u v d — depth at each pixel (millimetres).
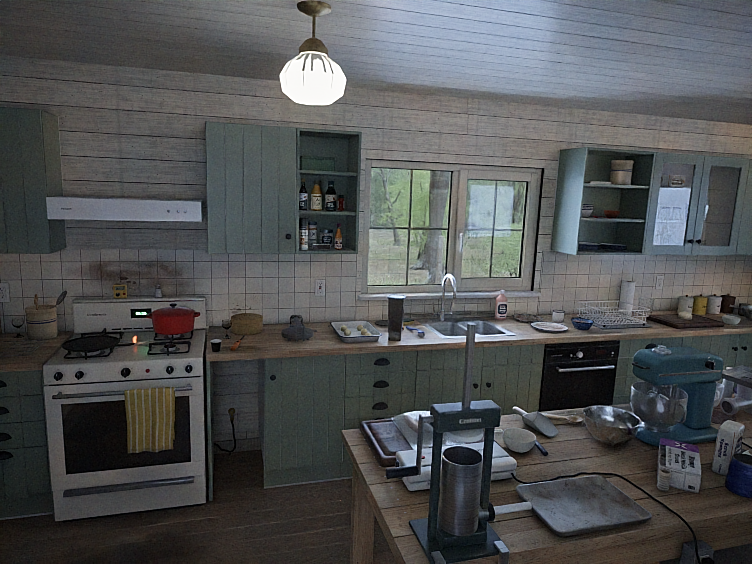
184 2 1965
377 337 3258
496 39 2286
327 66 1906
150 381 2778
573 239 3822
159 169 3241
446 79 3120
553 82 3095
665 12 1886
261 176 3123
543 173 3990
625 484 1751
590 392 3715
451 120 3702
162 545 2700
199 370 2844
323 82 1902
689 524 1563
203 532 2813
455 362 3386
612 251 3979
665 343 3841
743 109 3743
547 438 2065
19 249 2825
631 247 4060
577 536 1472
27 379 2710
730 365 4059
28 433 2756
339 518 2975
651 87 3134
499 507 1463
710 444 2065
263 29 2265
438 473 1380
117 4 2015
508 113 3812
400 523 1501
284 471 3262
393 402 3314
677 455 1823
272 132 3096
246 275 3491
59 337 3116
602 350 3673
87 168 3132
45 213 2829
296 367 3098
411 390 3334
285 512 3012
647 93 3311
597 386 3723
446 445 1839
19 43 2651
